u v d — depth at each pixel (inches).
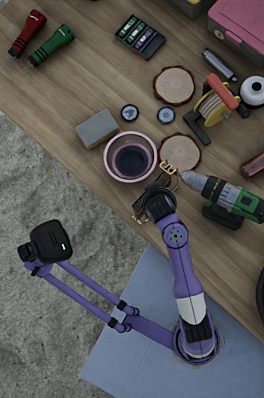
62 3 63.59
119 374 59.36
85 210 88.49
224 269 56.01
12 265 87.70
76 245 87.48
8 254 88.12
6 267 87.72
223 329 59.38
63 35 60.80
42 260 44.00
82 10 63.20
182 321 42.44
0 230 89.02
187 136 58.86
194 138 59.04
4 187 90.42
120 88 60.89
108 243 87.11
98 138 58.59
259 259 55.92
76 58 62.06
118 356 59.74
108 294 49.69
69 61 62.06
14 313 86.15
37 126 60.82
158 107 60.08
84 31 62.65
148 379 59.00
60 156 59.90
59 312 85.59
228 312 55.21
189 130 59.26
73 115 60.73
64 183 89.69
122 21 62.50
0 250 88.36
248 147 58.34
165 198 40.75
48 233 44.27
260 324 54.65
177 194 57.97
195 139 59.00
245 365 58.46
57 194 89.42
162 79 60.41
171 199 43.09
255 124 58.78
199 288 41.33
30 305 86.19
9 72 62.41
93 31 62.55
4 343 85.36
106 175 59.04
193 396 58.28
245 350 58.76
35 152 91.17
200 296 41.49
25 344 85.06
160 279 61.01
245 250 56.22
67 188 89.48
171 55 61.17
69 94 61.26
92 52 62.04
